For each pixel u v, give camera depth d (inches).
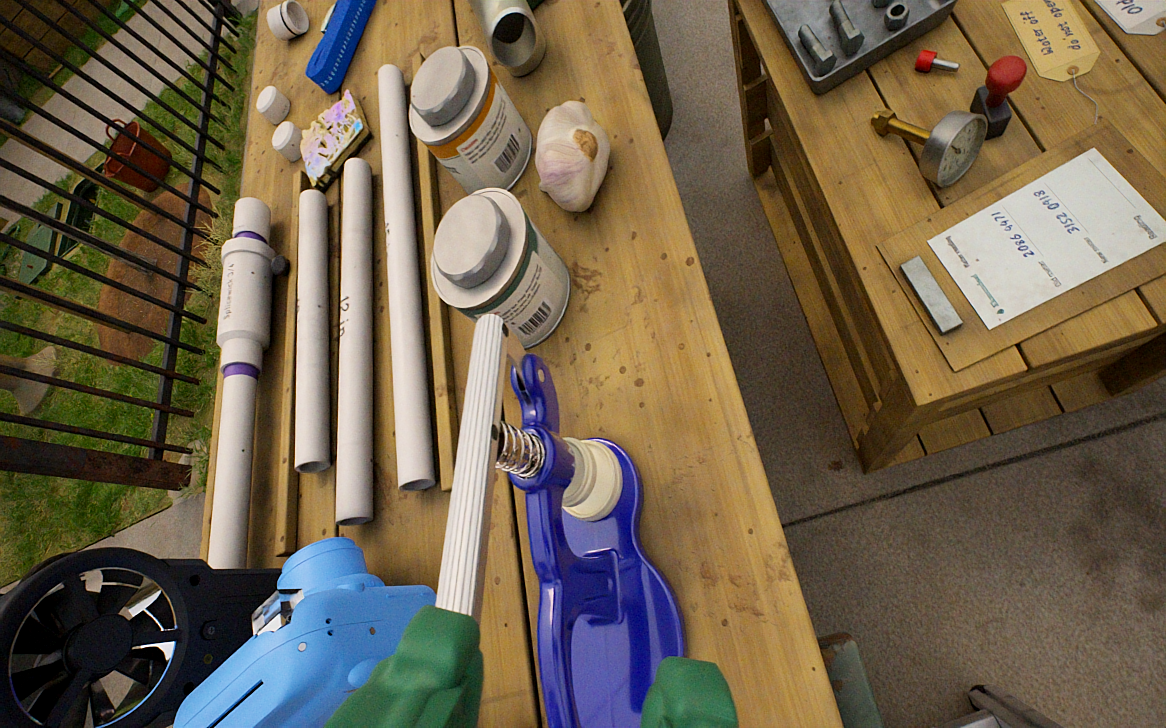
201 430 71.46
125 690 62.98
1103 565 29.41
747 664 9.89
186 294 83.76
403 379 14.50
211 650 11.87
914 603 32.60
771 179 44.02
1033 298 19.15
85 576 10.60
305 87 23.72
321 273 18.25
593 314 13.58
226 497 15.96
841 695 10.34
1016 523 31.54
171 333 73.20
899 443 27.21
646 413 12.18
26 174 61.90
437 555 13.60
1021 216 20.05
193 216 81.84
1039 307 19.03
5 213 137.24
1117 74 20.15
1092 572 29.53
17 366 93.53
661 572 10.90
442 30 20.22
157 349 82.81
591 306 13.67
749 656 9.91
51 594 10.32
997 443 33.02
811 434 37.86
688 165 48.90
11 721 8.68
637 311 13.04
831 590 34.68
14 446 53.85
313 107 22.90
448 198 17.32
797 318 40.60
